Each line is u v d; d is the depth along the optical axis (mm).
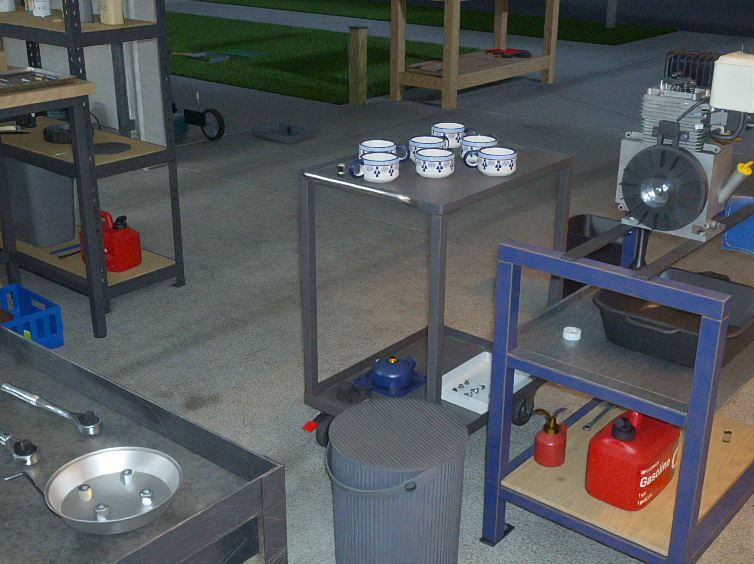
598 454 2174
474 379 2838
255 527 1165
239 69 8583
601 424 2538
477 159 2591
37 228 3972
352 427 2200
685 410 1924
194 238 4437
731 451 2418
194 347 3371
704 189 2016
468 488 2580
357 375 2866
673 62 2137
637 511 2179
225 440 1163
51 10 3873
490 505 2325
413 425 2212
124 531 1042
